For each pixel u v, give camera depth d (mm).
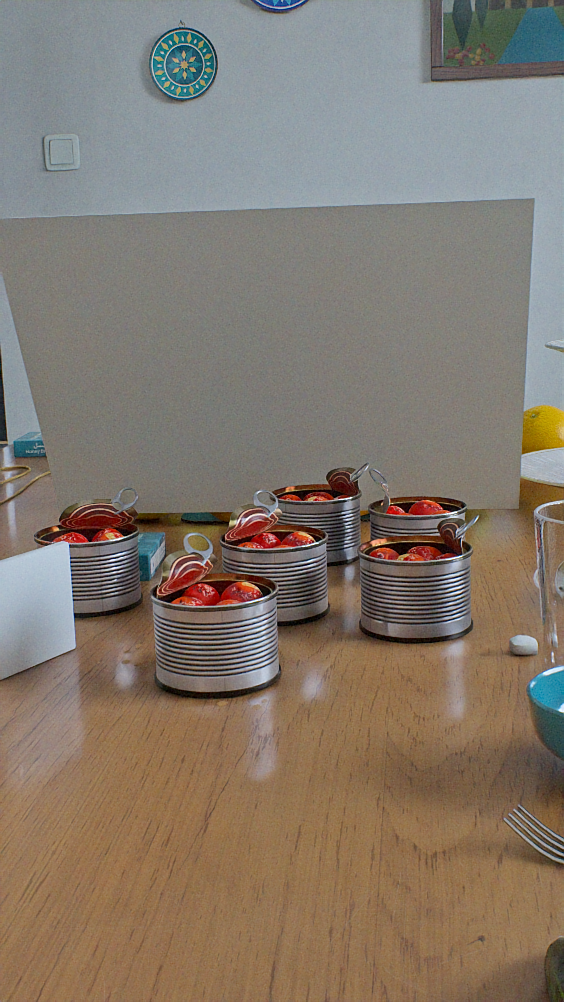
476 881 500
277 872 513
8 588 758
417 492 1118
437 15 2781
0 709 711
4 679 762
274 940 462
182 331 1030
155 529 1171
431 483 1110
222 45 2860
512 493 1110
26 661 776
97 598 888
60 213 2971
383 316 1007
